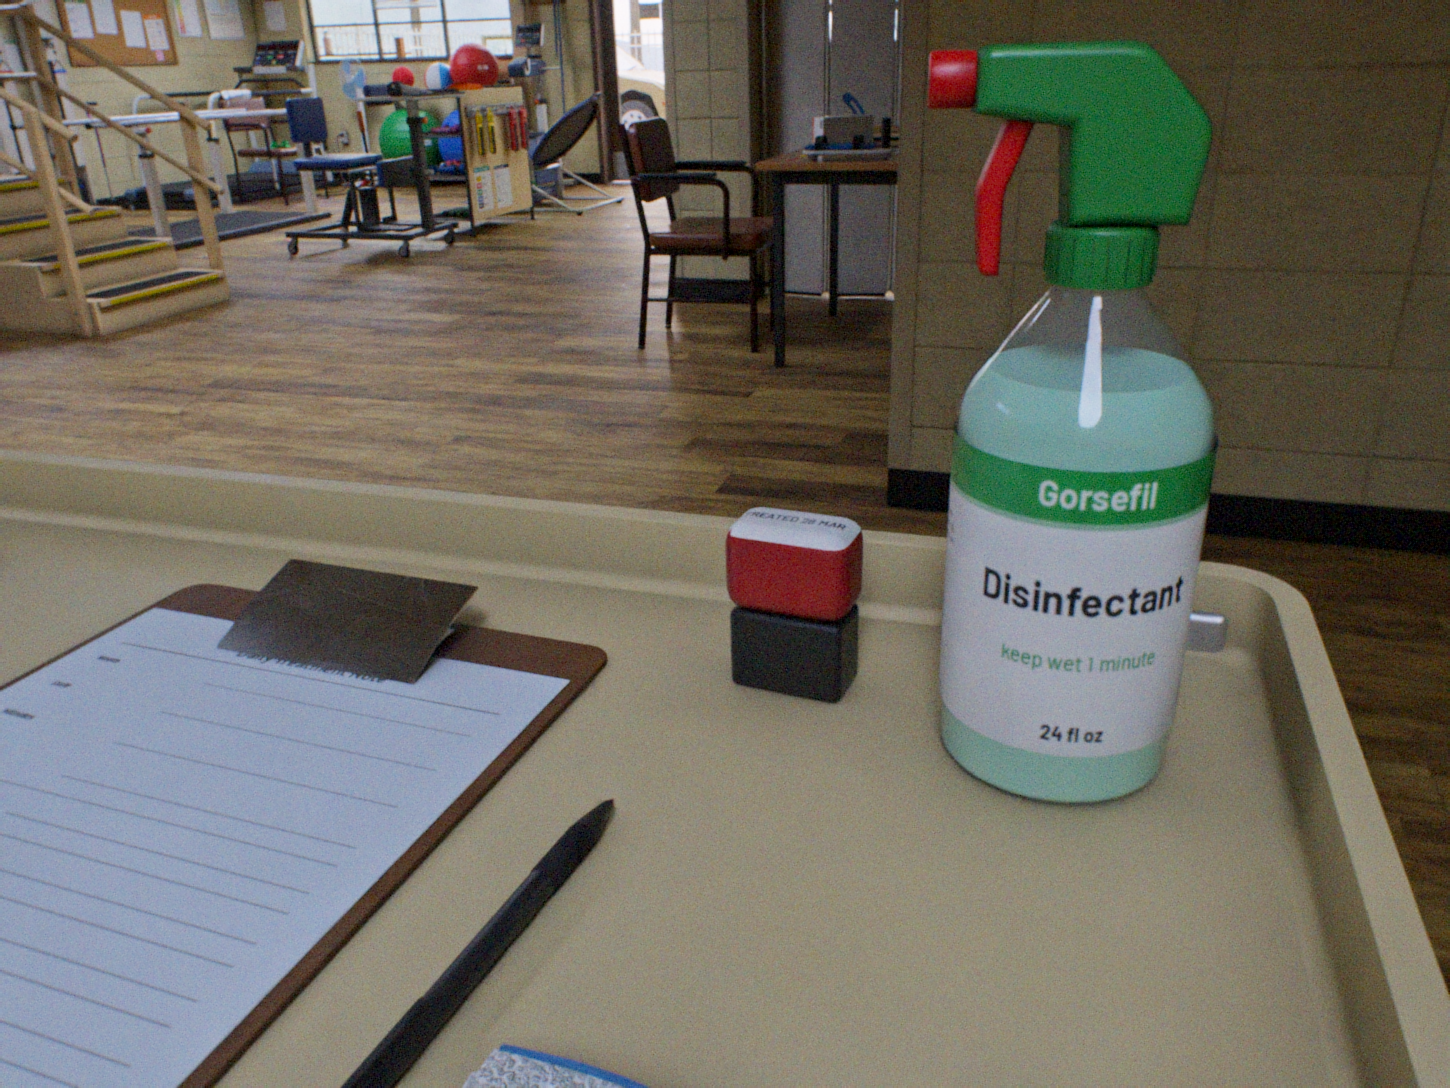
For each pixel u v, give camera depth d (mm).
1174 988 298
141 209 9770
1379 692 2010
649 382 4078
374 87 6740
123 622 507
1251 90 2308
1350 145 2295
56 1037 287
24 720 429
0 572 569
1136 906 327
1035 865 345
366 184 10949
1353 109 2269
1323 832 324
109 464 613
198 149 5509
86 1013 294
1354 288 2394
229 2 10866
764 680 440
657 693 444
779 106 5182
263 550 587
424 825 364
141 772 396
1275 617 425
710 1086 273
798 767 395
